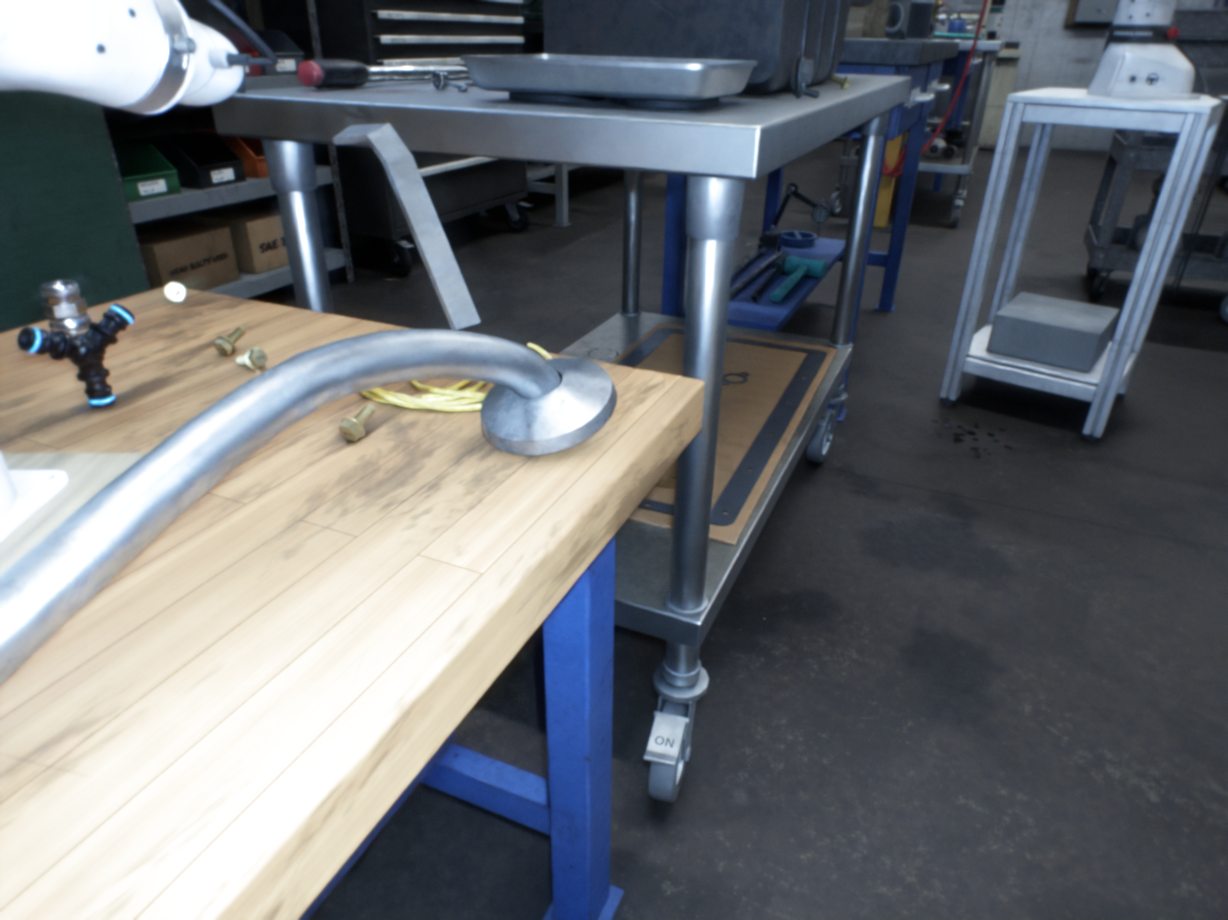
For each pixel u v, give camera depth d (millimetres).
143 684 334
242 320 749
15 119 1808
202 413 360
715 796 1032
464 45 3203
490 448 529
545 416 515
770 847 968
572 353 1679
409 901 900
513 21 3425
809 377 1570
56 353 539
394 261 3135
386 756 322
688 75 706
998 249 3761
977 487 1757
